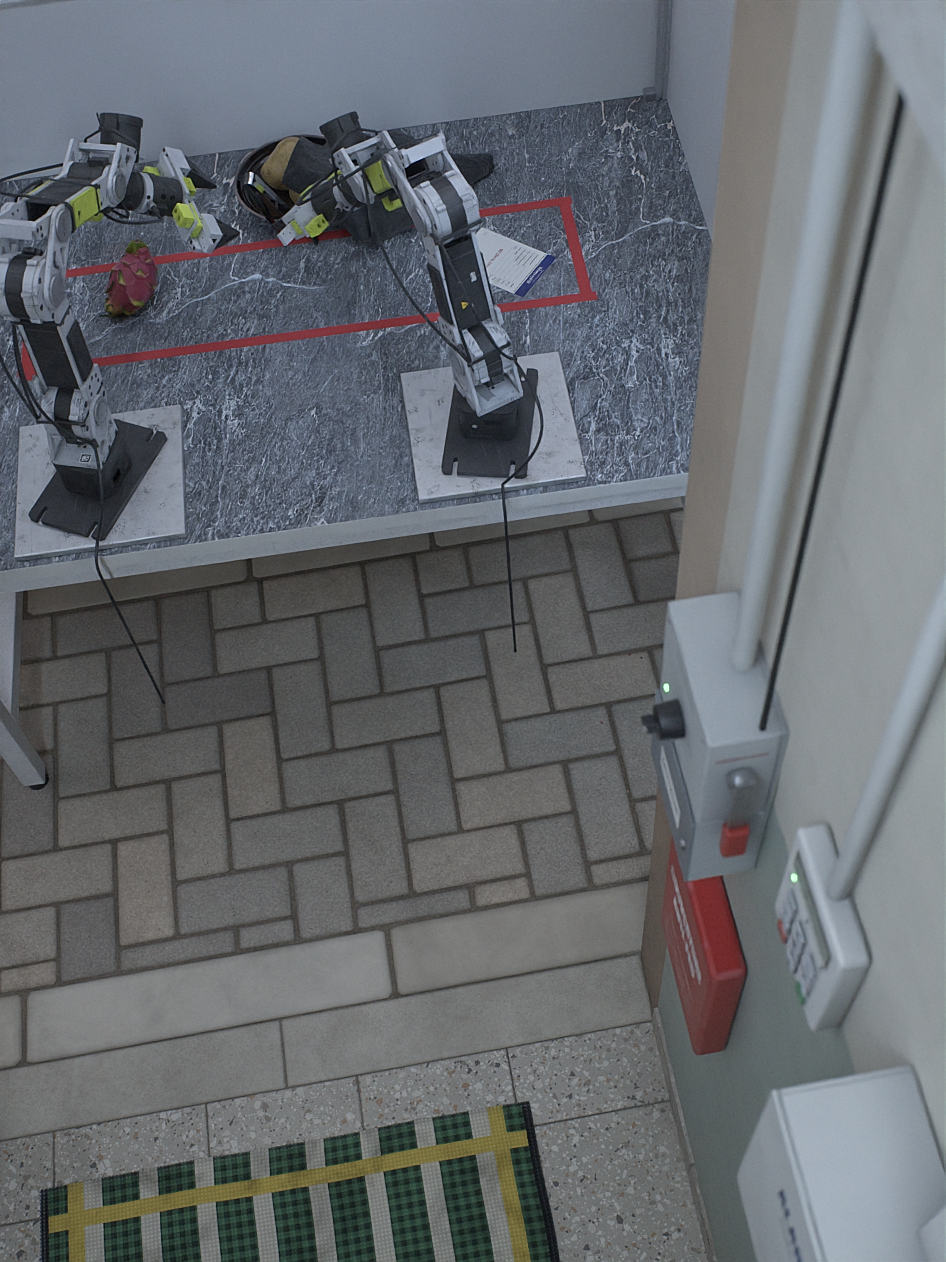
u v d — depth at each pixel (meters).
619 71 2.614
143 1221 2.340
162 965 2.577
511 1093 2.422
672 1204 2.317
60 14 2.372
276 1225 2.328
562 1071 2.437
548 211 2.516
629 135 2.609
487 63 2.562
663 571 2.962
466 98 2.617
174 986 2.550
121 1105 2.445
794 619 1.086
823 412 0.925
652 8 2.516
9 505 2.234
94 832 2.716
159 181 2.186
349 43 2.491
